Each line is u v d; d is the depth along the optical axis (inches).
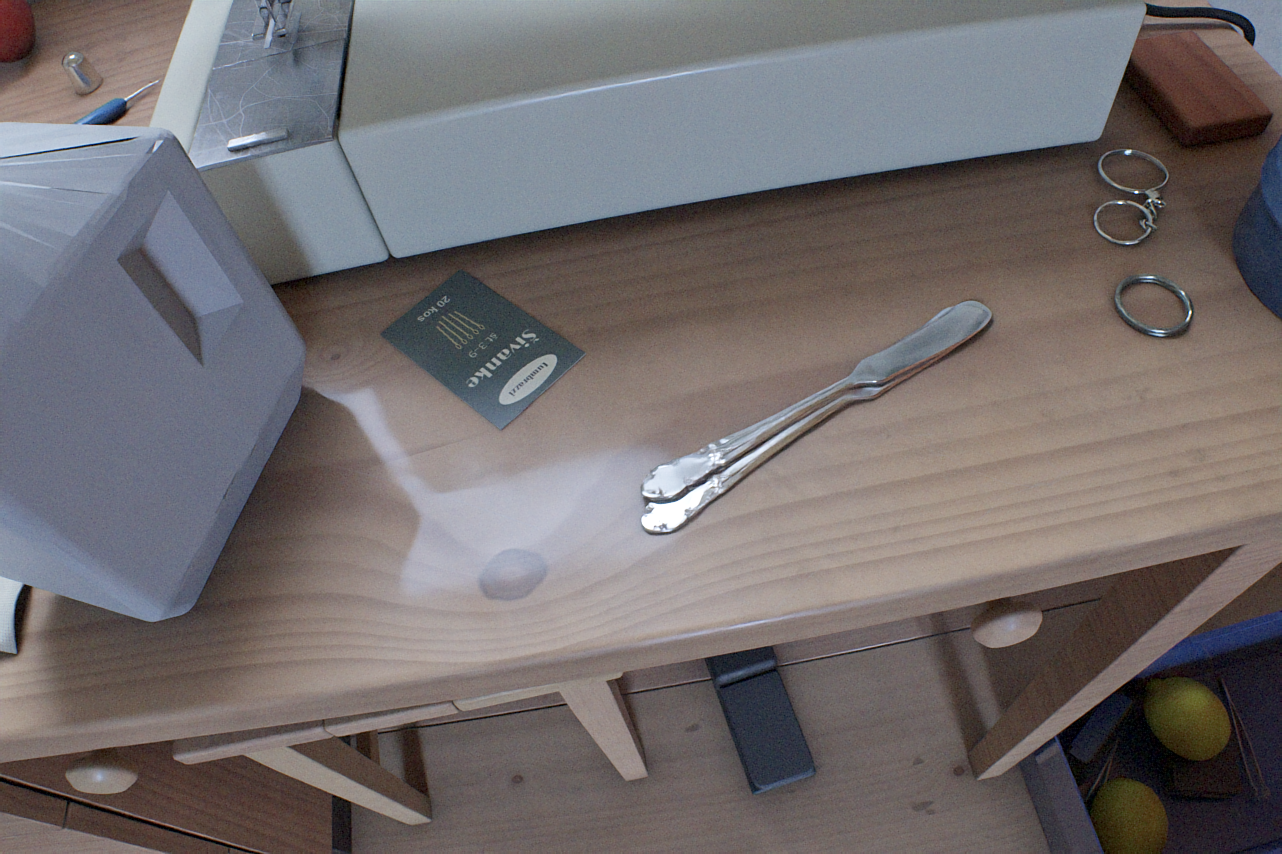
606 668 11.42
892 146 14.16
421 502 12.31
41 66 20.53
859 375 12.54
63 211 8.54
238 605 11.69
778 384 12.81
